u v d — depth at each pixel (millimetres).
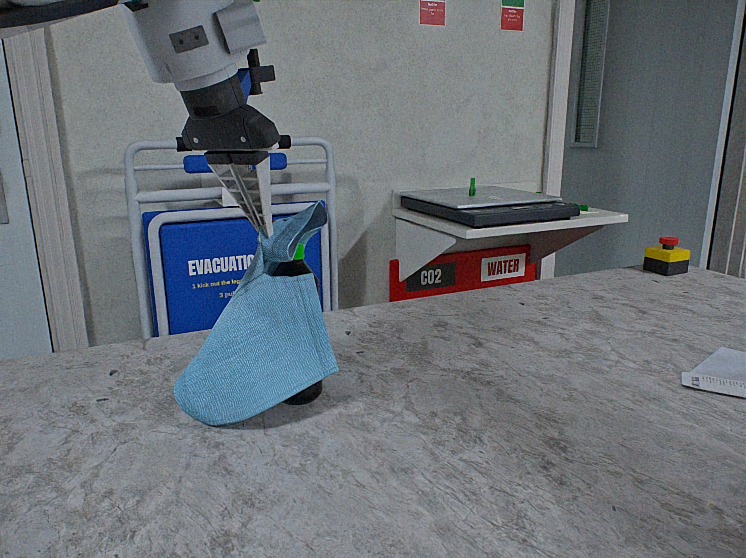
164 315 1240
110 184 1273
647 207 2561
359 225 1549
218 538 509
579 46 2790
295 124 1413
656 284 1264
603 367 849
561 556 486
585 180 2861
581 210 1497
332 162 1349
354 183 1514
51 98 1169
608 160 2721
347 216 1528
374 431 680
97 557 488
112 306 1335
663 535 509
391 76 1487
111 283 1323
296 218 698
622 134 2633
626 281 1288
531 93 1679
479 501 556
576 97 2855
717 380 803
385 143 1524
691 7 2271
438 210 1385
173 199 1220
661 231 2513
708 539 504
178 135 1308
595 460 621
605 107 2699
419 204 1465
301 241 730
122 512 543
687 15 2290
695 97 2301
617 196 2699
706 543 500
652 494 564
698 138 2311
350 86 1448
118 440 665
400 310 1104
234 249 1267
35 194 1202
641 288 1235
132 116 1260
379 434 674
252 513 541
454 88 1571
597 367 850
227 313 663
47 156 1194
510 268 1771
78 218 1263
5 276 1231
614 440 659
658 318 1053
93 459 628
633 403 743
